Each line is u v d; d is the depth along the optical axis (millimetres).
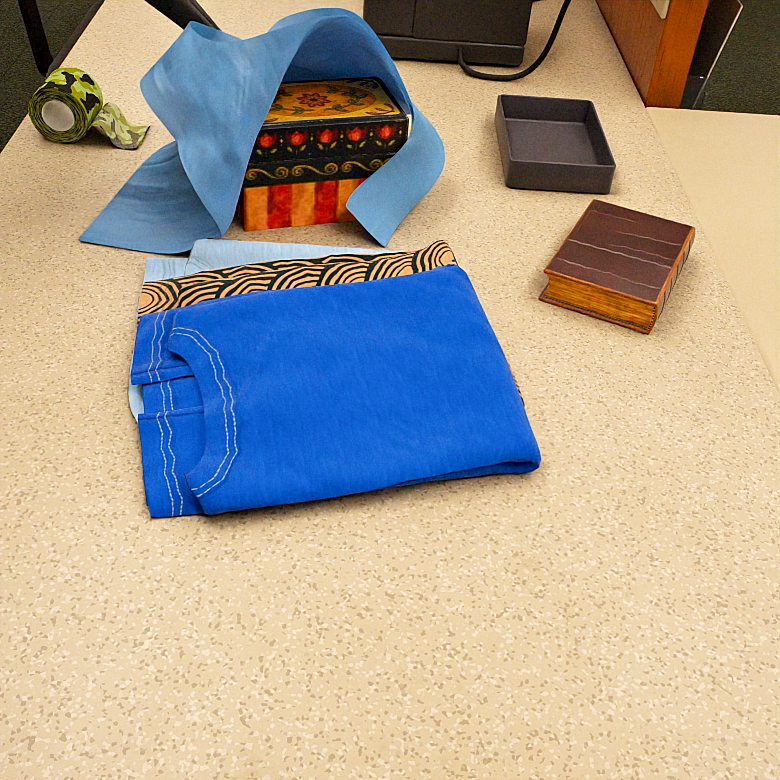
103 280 755
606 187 909
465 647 517
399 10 1092
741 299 793
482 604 539
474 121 1020
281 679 495
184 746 464
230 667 498
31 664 492
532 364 709
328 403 617
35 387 654
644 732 485
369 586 544
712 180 952
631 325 748
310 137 785
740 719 494
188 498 576
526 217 873
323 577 547
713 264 832
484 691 497
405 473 589
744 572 570
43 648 500
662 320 762
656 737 484
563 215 880
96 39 1124
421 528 580
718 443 655
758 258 844
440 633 523
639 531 589
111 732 467
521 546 574
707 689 507
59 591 528
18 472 593
